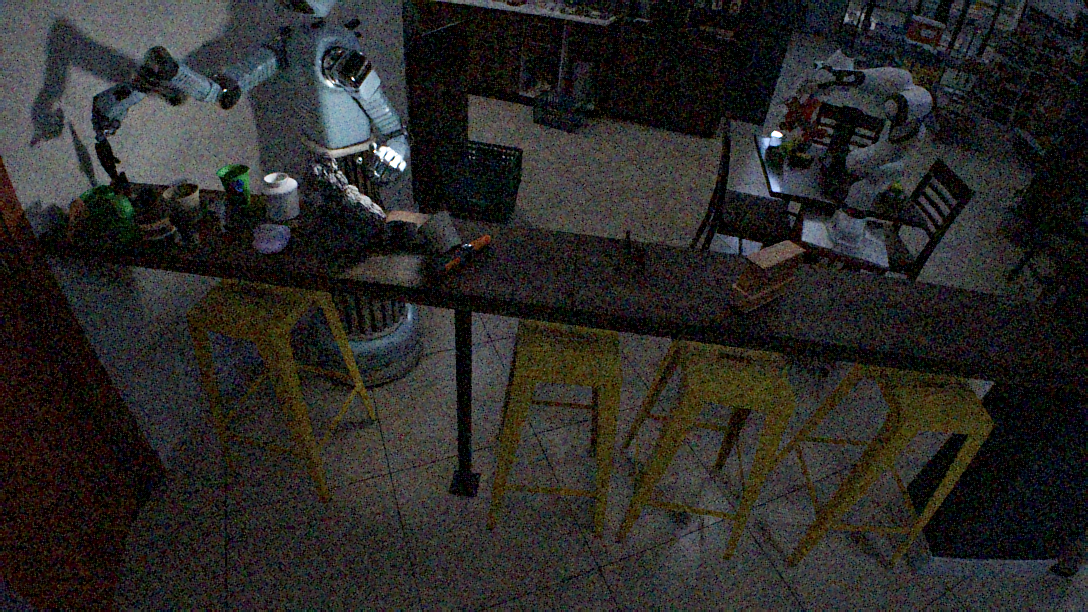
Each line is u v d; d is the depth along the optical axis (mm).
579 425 2289
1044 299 3145
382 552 1794
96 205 1255
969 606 1744
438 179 3553
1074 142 3699
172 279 1847
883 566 1869
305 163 2346
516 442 1623
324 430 2160
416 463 2079
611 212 3772
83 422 1549
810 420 1914
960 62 5758
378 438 2153
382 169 1379
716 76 4666
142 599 1565
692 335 1233
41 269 1296
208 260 1256
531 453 2159
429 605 1673
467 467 1925
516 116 5092
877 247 2323
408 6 2773
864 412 2473
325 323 2263
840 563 1875
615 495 2042
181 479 1917
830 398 1814
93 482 1554
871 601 1763
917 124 1895
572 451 2183
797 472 2183
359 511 1903
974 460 1664
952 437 1792
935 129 5849
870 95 7184
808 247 2311
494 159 3499
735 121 5212
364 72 1553
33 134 1211
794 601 1759
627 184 4141
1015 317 1359
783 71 7612
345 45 1591
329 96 1636
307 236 1366
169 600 1578
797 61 8298
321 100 1641
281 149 2182
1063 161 3837
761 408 1452
